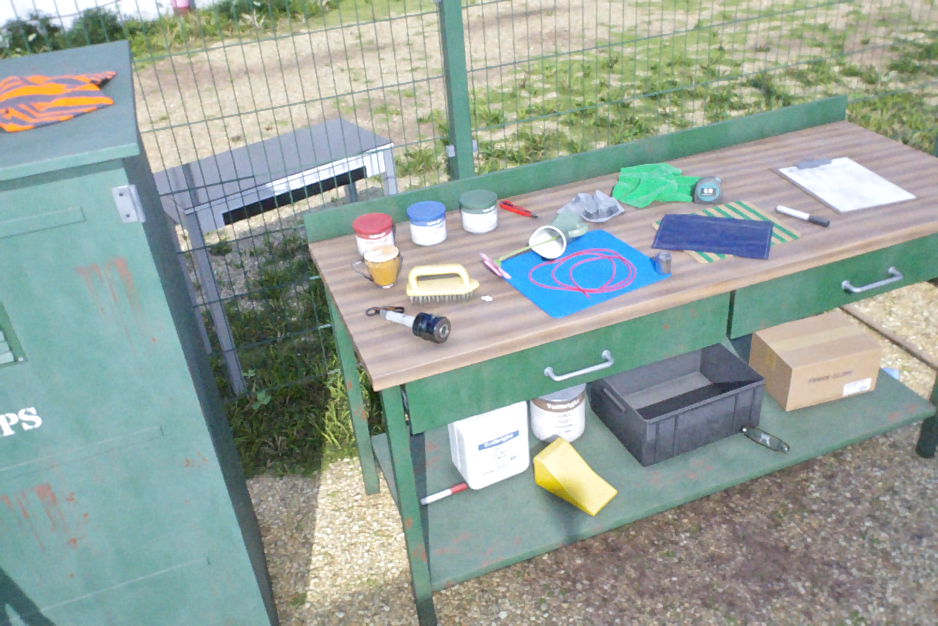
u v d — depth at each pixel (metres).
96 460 1.514
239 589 1.789
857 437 2.382
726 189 2.237
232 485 1.803
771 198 2.170
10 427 1.425
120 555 1.635
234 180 2.590
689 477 2.289
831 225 2.021
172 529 1.649
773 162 2.362
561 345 1.790
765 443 2.379
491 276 1.941
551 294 1.844
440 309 1.836
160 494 1.599
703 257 1.930
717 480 2.271
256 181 2.841
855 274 2.010
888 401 2.490
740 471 2.293
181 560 1.695
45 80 1.472
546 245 1.980
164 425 1.528
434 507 2.269
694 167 2.376
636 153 2.380
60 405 1.437
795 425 2.433
